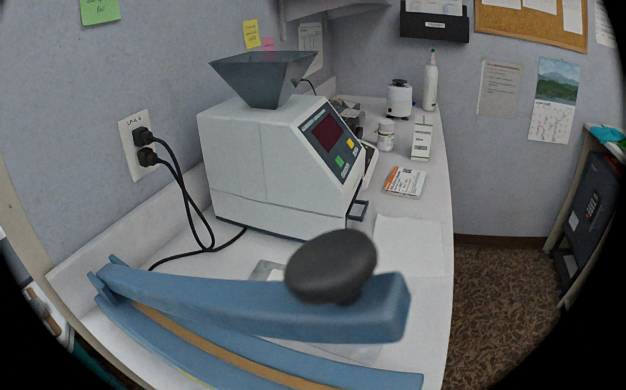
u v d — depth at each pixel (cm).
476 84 124.3
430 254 45.6
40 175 28.0
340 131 54.6
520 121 119.5
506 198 134.1
